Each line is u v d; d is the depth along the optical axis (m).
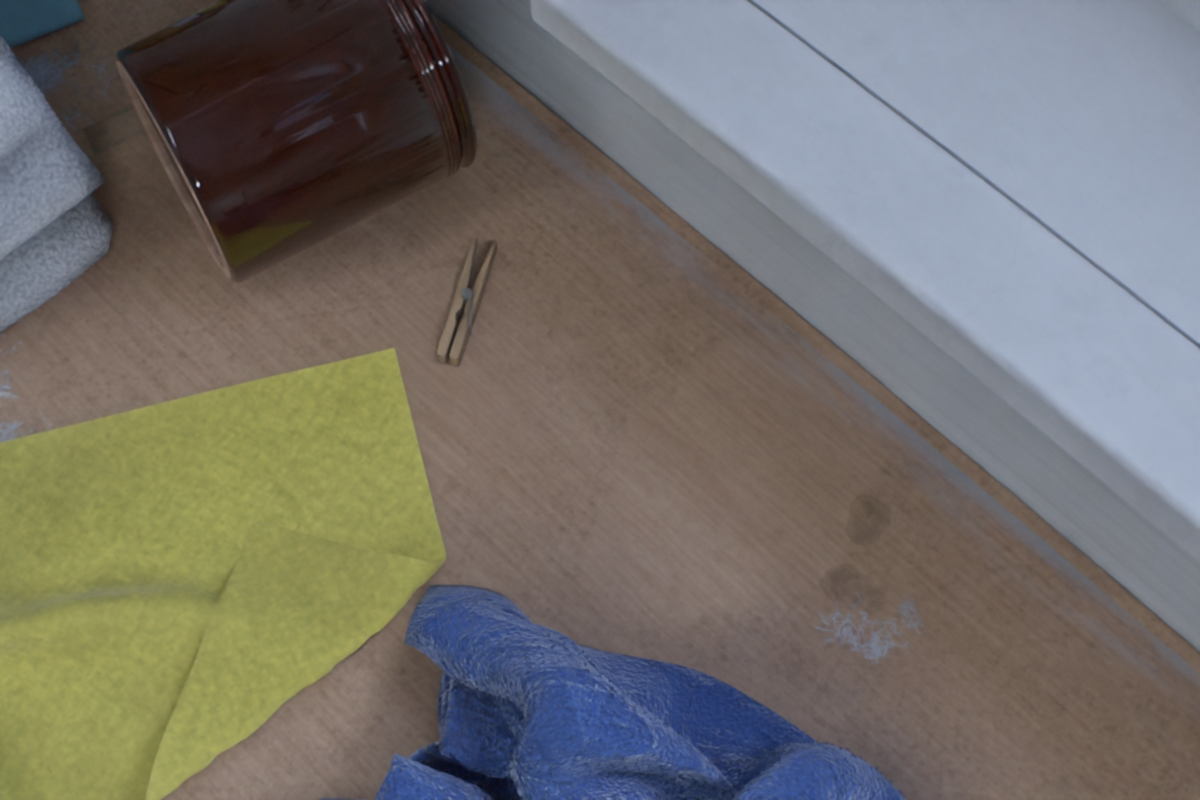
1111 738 0.723
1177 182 0.606
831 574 0.759
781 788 0.648
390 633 0.756
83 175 0.773
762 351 0.804
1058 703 0.730
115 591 0.761
